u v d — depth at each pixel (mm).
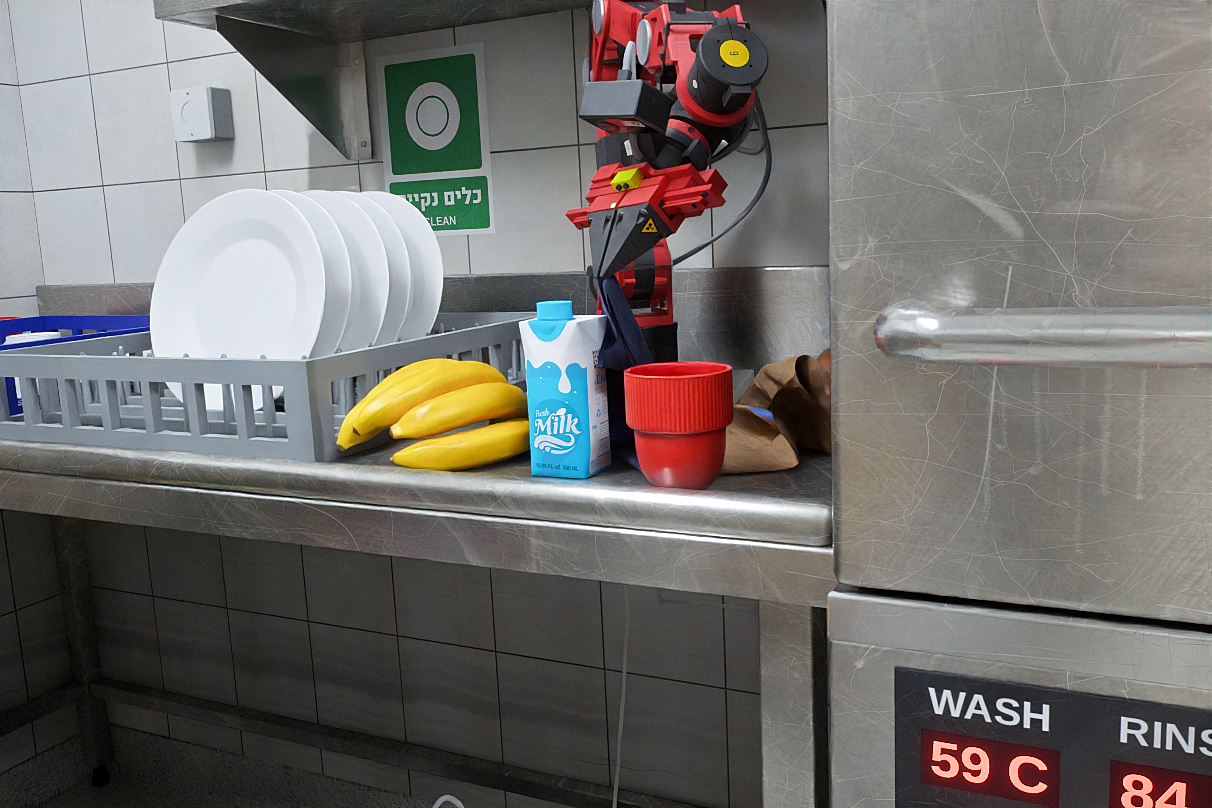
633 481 857
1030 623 567
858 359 585
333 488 831
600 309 1266
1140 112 505
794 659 713
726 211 1399
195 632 1999
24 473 1002
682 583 707
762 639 721
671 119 939
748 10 1342
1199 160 497
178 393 1207
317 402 971
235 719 1882
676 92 963
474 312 1568
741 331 1388
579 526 738
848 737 624
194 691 2028
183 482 908
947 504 576
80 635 2036
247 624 1933
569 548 743
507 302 1539
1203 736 536
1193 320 443
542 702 1666
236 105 1741
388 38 1588
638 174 908
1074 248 527
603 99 879
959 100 539
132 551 2041
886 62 552
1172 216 506
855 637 612
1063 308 473
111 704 2148
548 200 1513
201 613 1983
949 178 548
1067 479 547
